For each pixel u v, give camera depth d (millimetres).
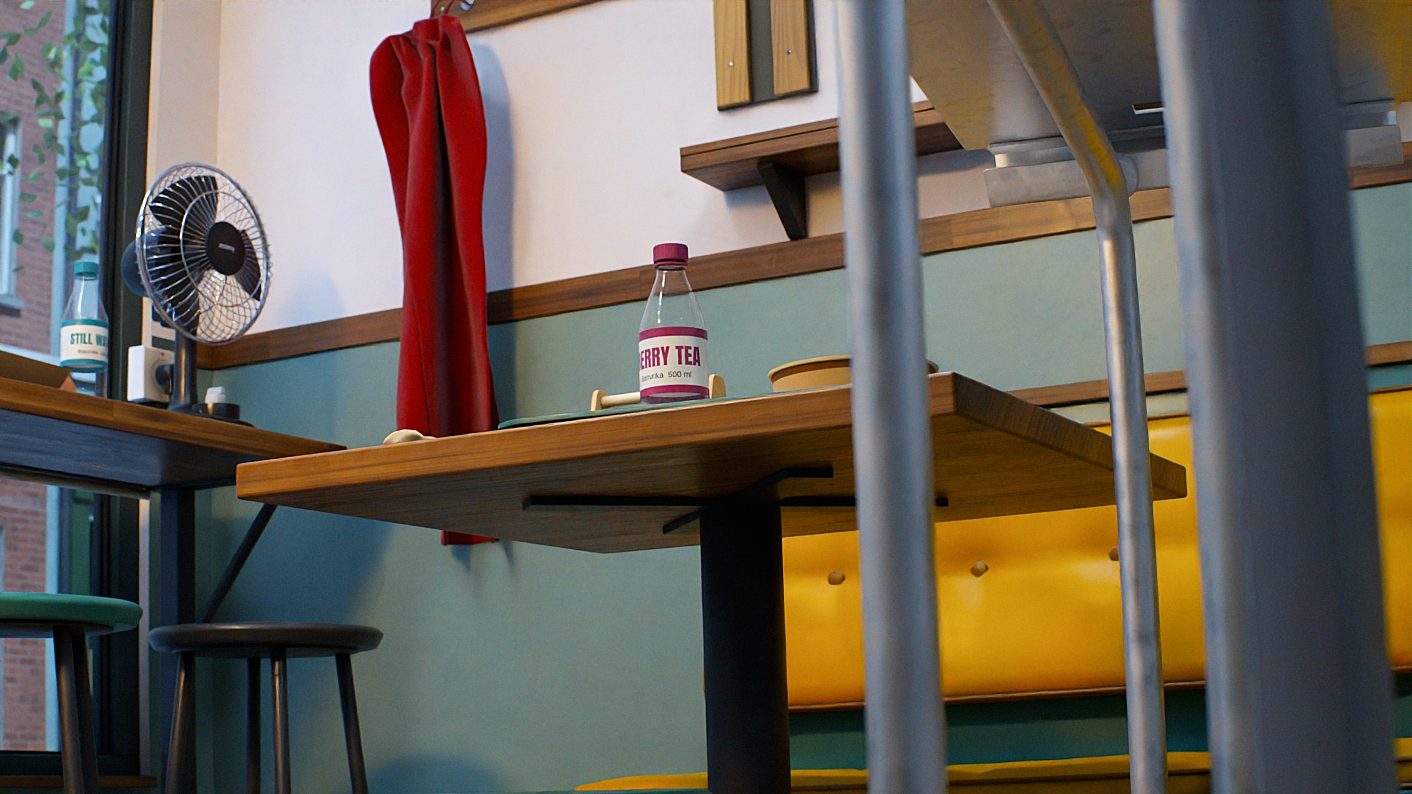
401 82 3143
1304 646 420
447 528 2030
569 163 3086
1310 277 428
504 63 3175
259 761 2763
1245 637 626
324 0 3384
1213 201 651
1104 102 1394
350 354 3244
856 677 2584
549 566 3002
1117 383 1378
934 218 2769
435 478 1688
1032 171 1446
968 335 2727
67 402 2520
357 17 3341
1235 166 444
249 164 3413
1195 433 647
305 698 3194
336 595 3191
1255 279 438
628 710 2903
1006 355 2696
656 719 2878
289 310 3321
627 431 1589
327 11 3376
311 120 3358
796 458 1641
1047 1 1202
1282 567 426
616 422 1595
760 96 2926
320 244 3308
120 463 2863
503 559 3044
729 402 1549
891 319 681
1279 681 423
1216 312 645
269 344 3325
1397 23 1241
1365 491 429
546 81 3130
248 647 2559
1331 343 428
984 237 2729
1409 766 1897
